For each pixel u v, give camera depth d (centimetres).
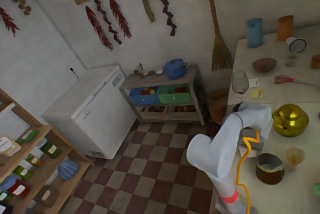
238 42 157.2
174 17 169.0
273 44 135.6
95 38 221.1
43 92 216.5
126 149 233.9
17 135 192.9
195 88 205.2
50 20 225.1
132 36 200.2
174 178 178.9
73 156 230.9
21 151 169.0
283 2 133.0
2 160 170.0
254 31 133.5
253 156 78.3
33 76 207.4
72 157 236.2
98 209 185.1
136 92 243.4
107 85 218.3
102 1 183.1
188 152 35.0
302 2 129.3
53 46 227.8
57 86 231.3
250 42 140.3
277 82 104.7
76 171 218.7
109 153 219.2
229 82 198.3
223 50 166.7
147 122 258.0
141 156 215.6
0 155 178.9
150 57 212.1
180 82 180.2
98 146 207.1
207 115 224.6
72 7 200.9
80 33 223.9
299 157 72.2
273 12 139.4
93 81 221.2
